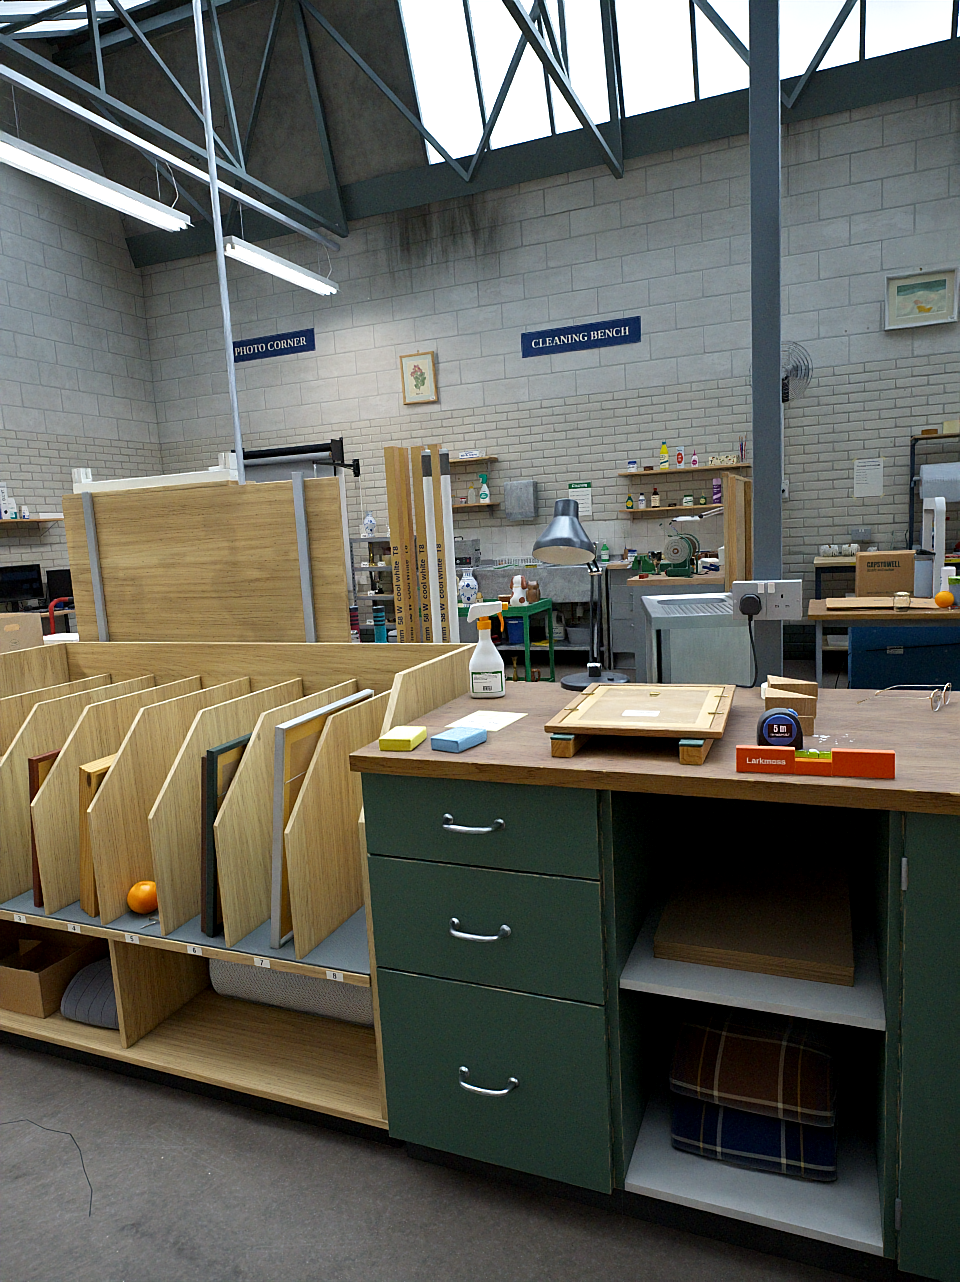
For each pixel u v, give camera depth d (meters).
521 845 1.454
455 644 2.179
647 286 7.126
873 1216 1.398
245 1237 1.568
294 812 1.735
